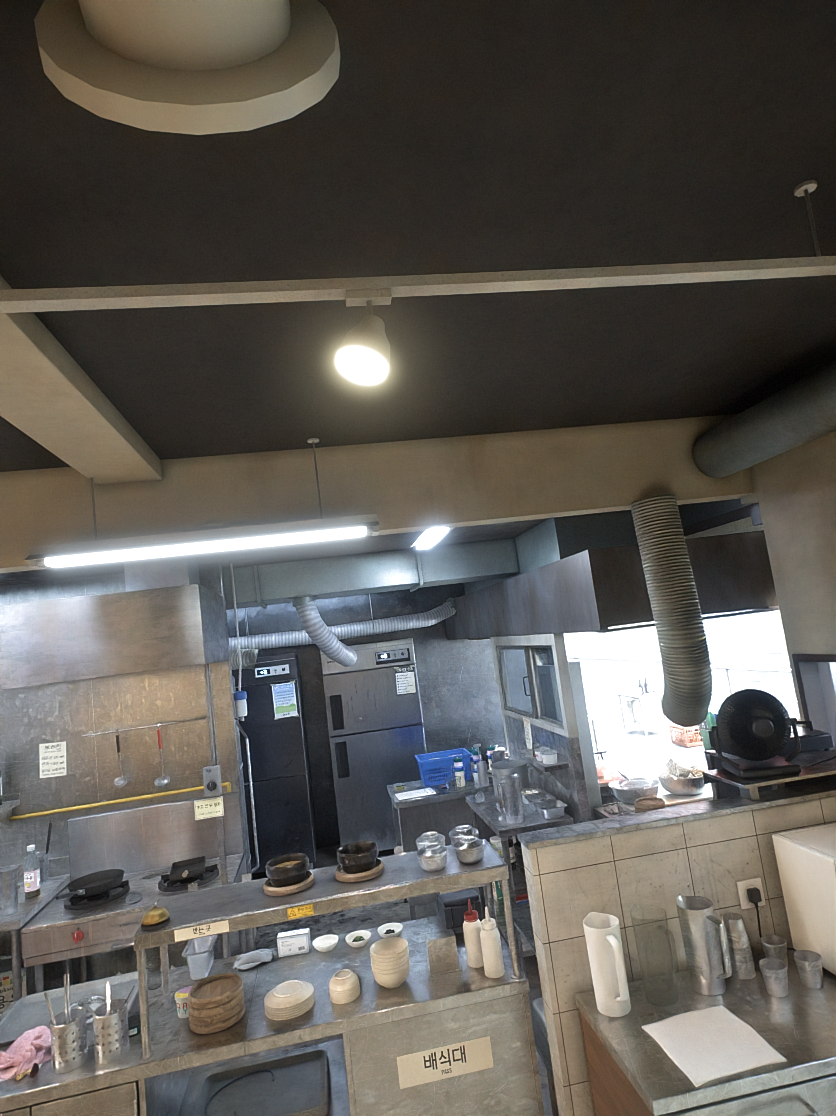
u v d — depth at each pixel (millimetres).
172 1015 2243
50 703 4155
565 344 1978
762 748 2349
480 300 1648
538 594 4100
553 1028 2071
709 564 3377
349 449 2702
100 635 3422
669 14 925
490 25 905
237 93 536
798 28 978
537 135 1117
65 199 1130
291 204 1209
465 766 5096
